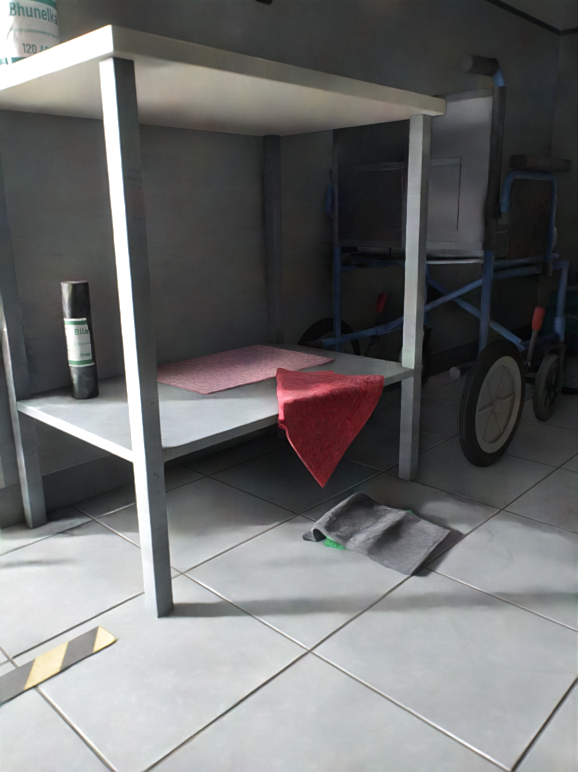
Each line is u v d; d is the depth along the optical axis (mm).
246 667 868
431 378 2360
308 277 1798
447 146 1444
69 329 1161
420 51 2001
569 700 800
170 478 1498
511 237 1443
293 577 1081
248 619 971
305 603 1009
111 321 1366
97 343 1350
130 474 1469
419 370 1409
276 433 1750
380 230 1612
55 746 744
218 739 750
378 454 1626
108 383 1311
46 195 1218
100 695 822
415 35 1968
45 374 1277
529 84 2565
